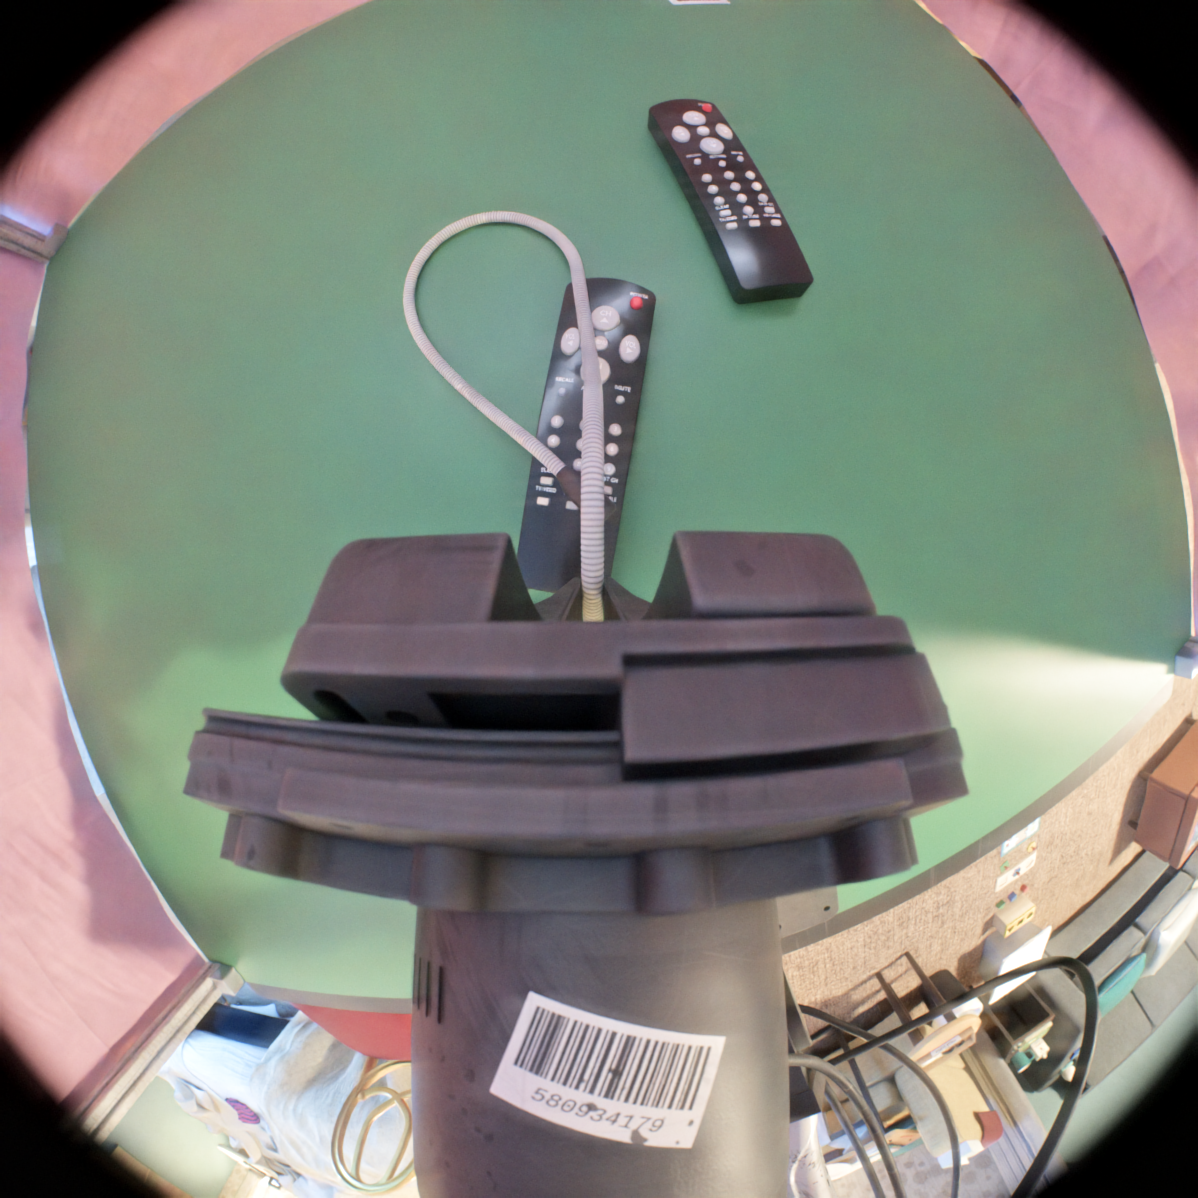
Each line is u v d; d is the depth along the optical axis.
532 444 0.211
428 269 0.227
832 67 0.187
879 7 0.157
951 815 0.263
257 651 0.259
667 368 0.233
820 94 0.194
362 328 0.232
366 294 0.229
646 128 0.208
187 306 0.228
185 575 0.254
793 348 0.229
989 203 0.200
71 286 0.218
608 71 0.199
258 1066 0.814
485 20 0.186
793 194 0.213
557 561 0.224
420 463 0.242
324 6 0.155
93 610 0.262
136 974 0.221
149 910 0.284
